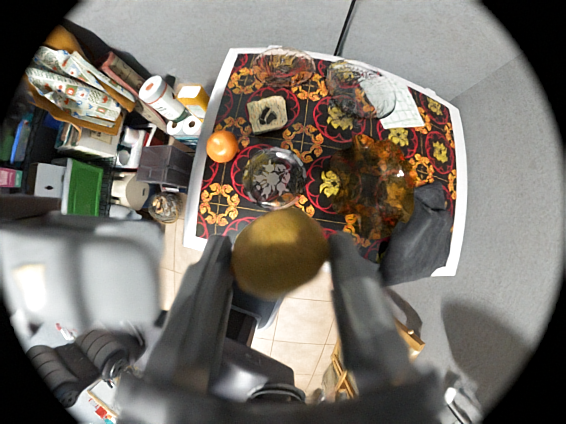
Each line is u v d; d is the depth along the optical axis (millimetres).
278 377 278
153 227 83
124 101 483
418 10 149
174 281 1109
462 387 145
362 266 74
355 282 68
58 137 331
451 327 329
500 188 244
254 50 390
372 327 50
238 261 89
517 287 134
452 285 396
